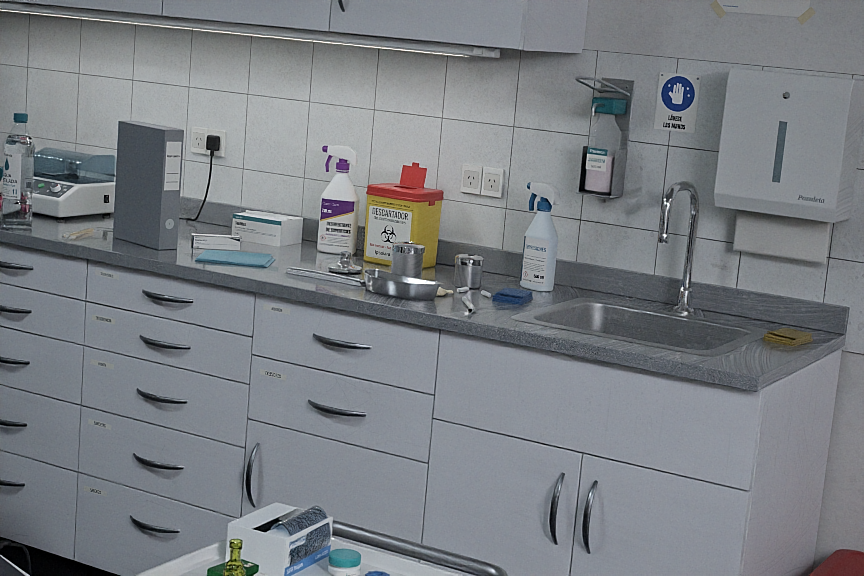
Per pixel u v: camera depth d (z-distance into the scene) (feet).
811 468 10.863
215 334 11.628
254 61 13.470
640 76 11.692
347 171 12.678
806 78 10.672
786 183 10.791
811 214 10.751
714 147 11.460
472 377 10.548
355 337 10.994
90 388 12.324
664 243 10.816
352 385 11.052
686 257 11.354
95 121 14.458
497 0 11.050
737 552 9.720
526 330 10.238
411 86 12.705
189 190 13.986
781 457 10.144
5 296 12.686
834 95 10.556
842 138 10.561
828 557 10.968
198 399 11.779
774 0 11.136
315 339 11.171
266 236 12.908
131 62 14.163
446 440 10.707
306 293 11.046
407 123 12.762
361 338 10.970
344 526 7.079
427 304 10.858
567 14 11.585
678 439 9.837
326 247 12.720
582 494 10.223
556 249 11.762
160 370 11.938
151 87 14.077
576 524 10.270
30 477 12.768
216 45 13.657
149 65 14.061
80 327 12.307
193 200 13.888
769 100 10.787
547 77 12.080
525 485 10.432
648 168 11.740
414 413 10.815
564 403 10.217
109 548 12.410
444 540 10.805
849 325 11.099
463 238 12.615
